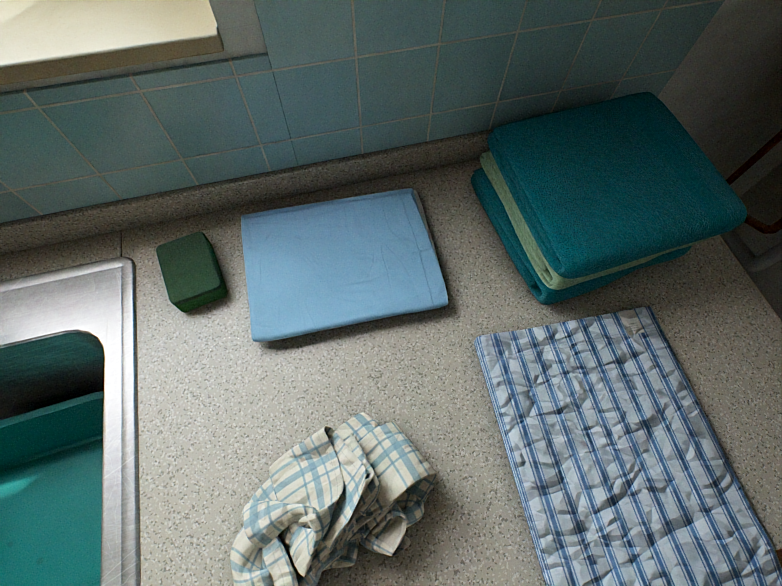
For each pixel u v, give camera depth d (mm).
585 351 519
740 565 423
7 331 525
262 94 477
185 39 397
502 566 432
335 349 528
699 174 513
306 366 518
